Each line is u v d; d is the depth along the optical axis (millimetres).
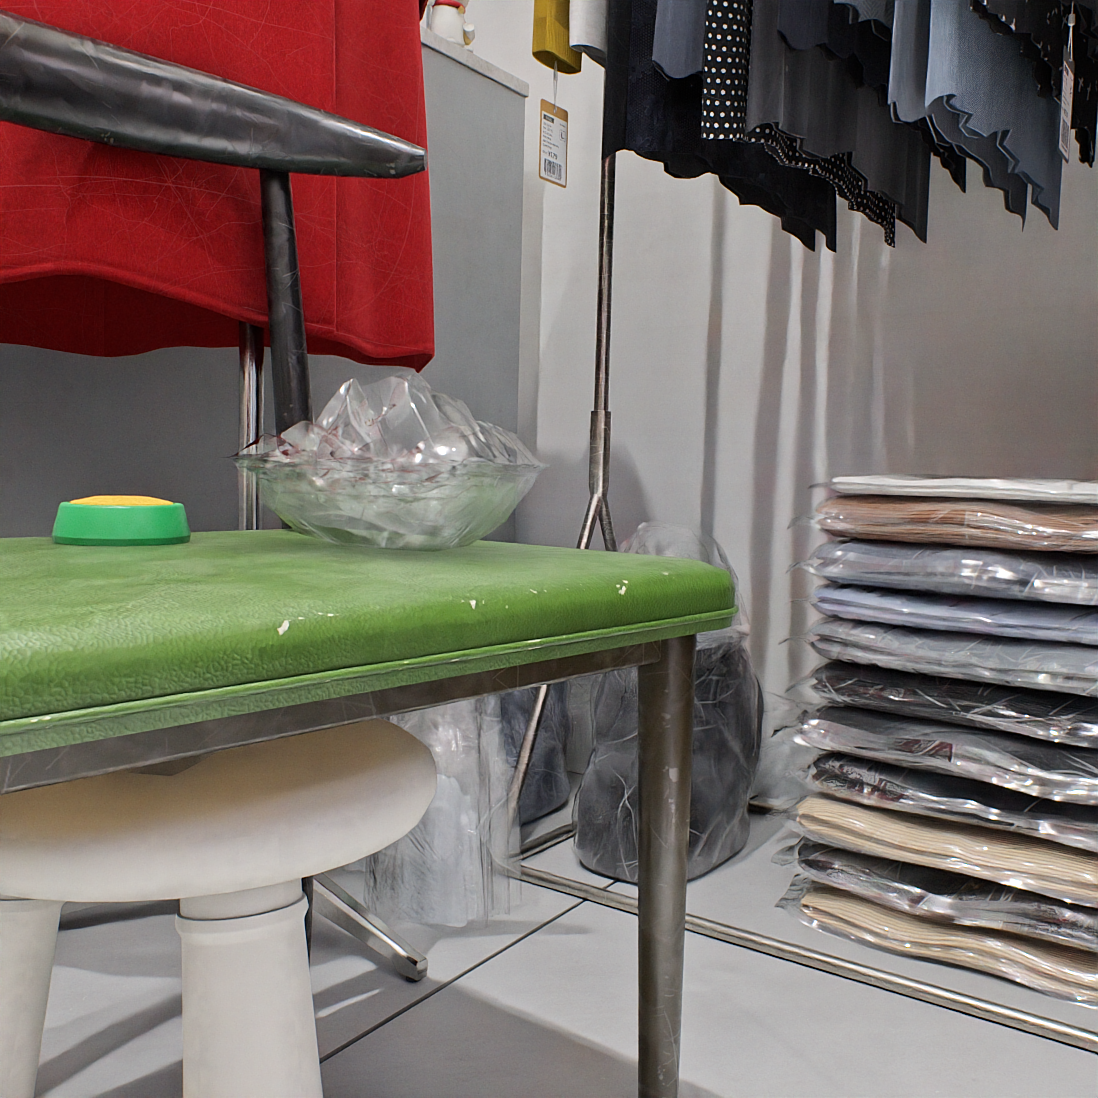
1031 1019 923
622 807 1233
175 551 570
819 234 1591
